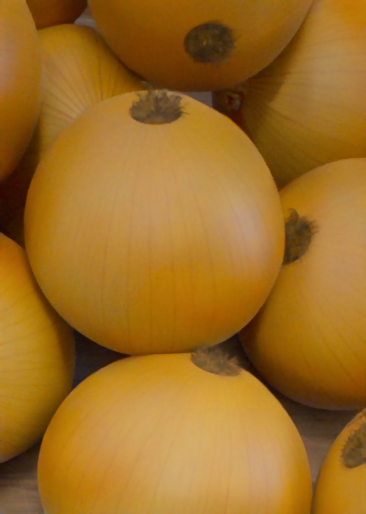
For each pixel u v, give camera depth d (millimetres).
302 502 321
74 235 311
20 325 337
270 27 347
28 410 347
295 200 354
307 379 361
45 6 375
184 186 302
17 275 341
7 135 325
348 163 359
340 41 381
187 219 302
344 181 350
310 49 382
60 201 314
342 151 392
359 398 365
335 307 343
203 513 304
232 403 312
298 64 383
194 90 372
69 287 319
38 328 342
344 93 382
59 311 334
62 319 353
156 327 316
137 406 312
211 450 305
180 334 319
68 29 380
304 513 324
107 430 312
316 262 343
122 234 304
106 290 312
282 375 366
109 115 314
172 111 309
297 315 349
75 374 405
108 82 371
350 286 341
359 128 388
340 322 345
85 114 324
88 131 314
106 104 321
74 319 329
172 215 301
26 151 371
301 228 346
